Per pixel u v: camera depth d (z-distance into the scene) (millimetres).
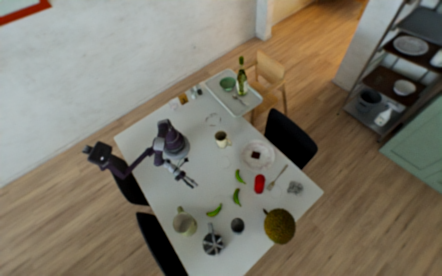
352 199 1781
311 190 1118
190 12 2275
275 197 1116
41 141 2119
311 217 1733
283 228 902
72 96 2035
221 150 1301
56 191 2074
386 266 1514
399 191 1783
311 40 3006
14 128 1897
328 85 2509
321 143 2097
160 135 974
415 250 1552
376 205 1738
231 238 1027
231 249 1001
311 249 1610
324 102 2374
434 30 1397
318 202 1793
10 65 1615
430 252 1538
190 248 1019
